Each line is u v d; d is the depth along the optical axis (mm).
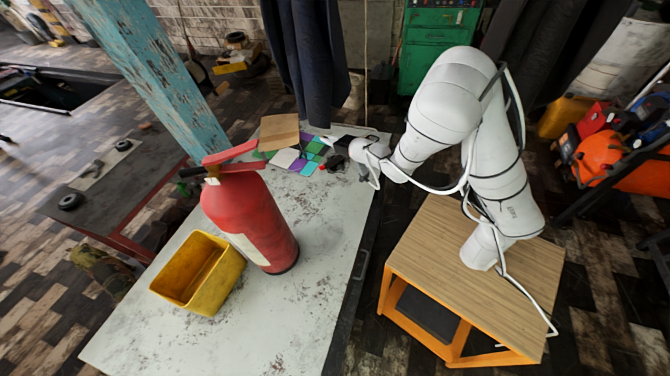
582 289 1515
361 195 982
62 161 2759
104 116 3274
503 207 477
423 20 2217
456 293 751
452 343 1284
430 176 2163
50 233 2149
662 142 1121
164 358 695
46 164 2751
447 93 286
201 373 665
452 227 886
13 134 3200
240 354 684
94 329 1625
